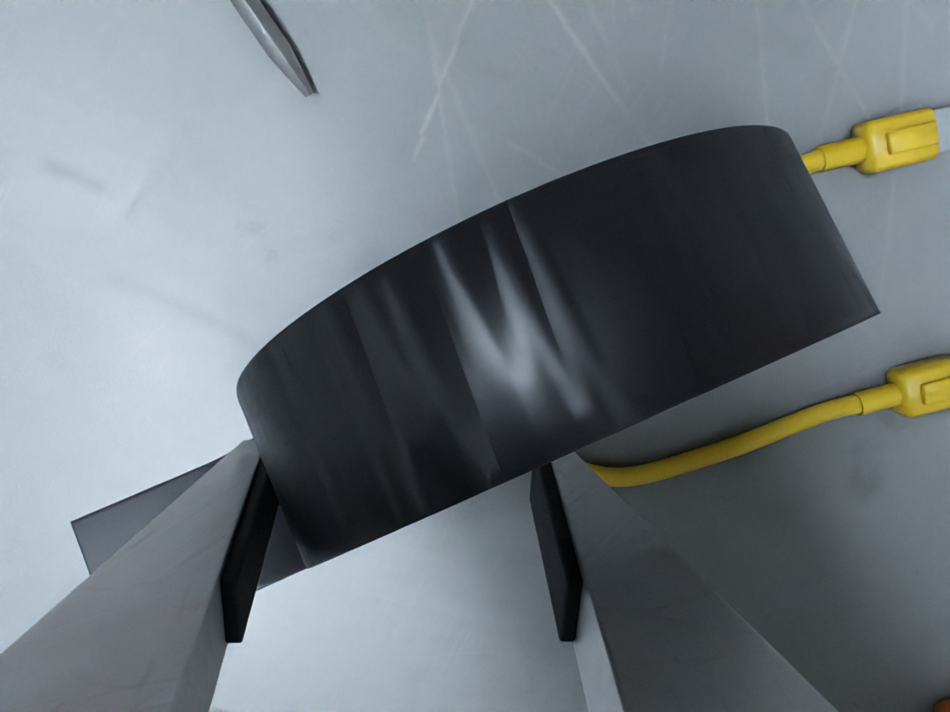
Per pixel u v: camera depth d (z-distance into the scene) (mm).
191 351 227
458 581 247
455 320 85
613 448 246
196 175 220
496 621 250
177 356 226
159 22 213
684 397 82
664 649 90
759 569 258
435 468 86
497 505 244
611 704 87
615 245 84
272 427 101
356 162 224
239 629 101
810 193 101
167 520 107
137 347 225
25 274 218
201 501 111
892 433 256
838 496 257
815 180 240
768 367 248
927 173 244
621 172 86
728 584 258
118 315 223
